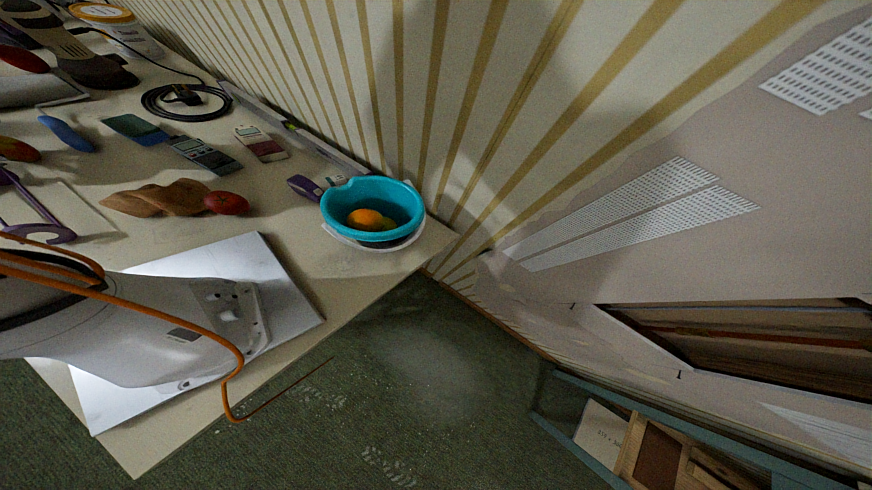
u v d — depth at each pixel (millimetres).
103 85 499
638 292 340
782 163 151
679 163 183
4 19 391
